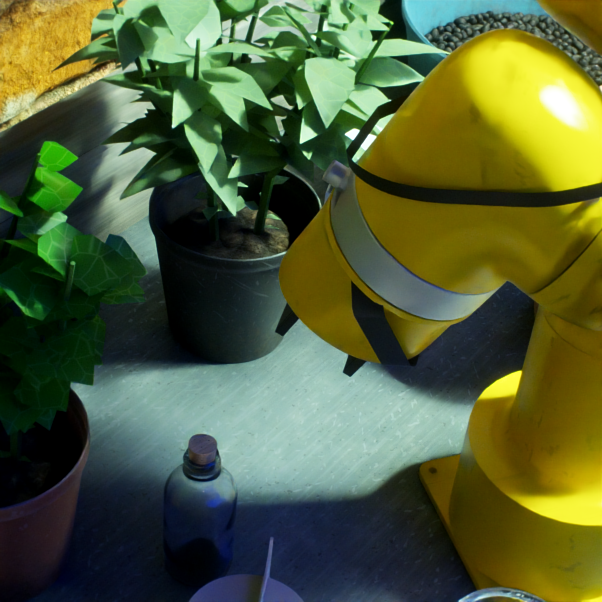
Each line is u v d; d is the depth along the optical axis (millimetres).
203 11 699
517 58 473
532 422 710
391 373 890
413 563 769
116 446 820
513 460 731
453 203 482
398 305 525
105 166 933
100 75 1028
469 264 503
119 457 813
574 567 726
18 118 977
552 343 676
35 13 928
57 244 577
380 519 793
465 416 864
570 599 746
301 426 846
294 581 752
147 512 782
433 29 1164
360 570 762
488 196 475
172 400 854
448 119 470
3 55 916
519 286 508
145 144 771
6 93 936
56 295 590
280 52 813
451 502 787
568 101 470
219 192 766
